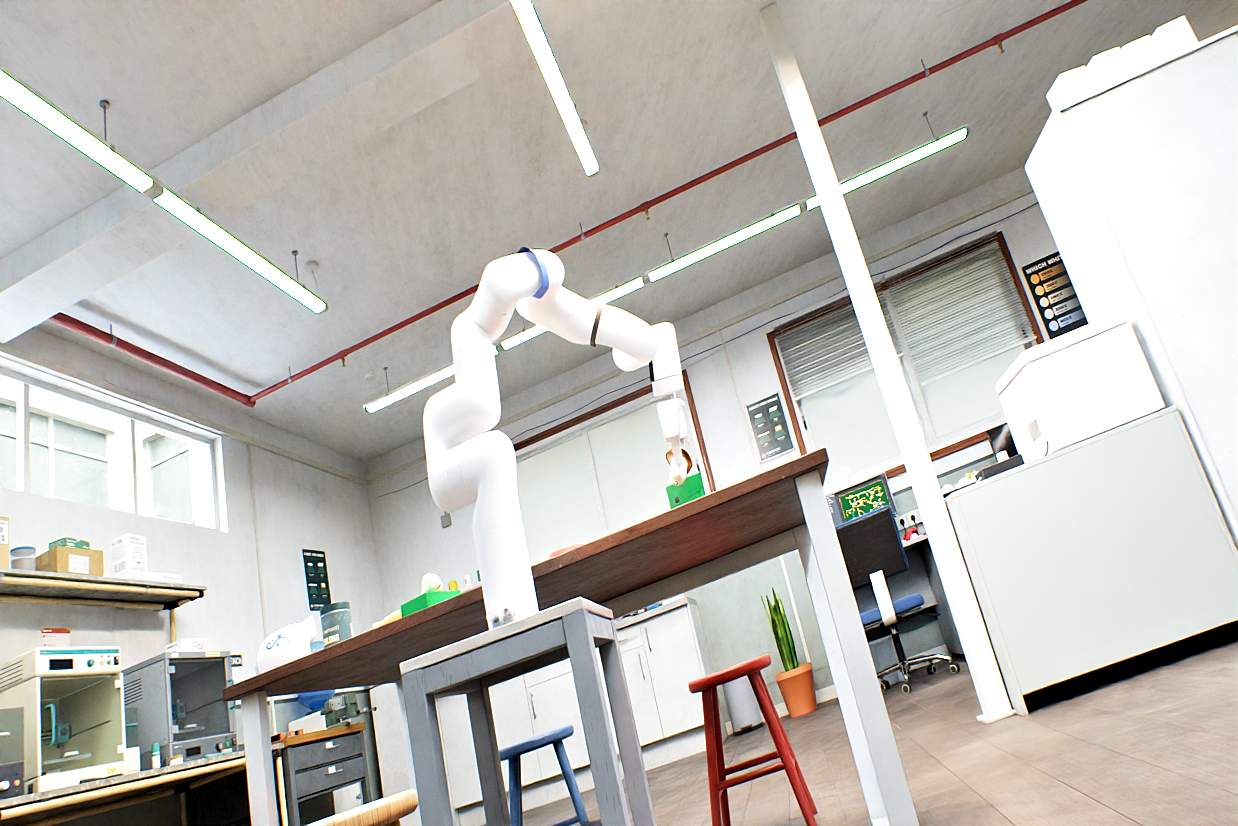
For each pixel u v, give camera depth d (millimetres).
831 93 4223
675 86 3775
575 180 4196
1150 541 2528
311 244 3945
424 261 4411
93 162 3040
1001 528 2664
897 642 4497
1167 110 2807
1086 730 2063
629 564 1693
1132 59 3019
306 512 5747
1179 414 2581
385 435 6456
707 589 5795
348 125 3098
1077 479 2629
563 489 6344
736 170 4610
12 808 2442
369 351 5120
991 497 2694
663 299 5863
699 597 5799
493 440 1288
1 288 3279
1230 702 1815
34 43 2533
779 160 4660
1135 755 1701
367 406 5335
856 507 5388
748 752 4201
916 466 2890
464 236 4323
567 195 4294
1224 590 2440
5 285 3275
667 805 3416
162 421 4582
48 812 3017
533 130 3732
